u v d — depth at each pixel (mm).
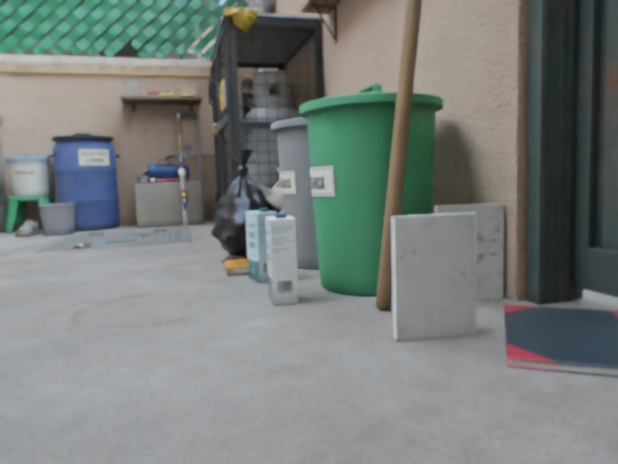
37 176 3216
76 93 3462
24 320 1046
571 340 758
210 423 566
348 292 1163
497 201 1100
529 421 545
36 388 684
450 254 828
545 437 511
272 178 2303
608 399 591
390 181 1003
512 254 1062
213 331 920
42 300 1230
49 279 1516
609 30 935
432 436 521
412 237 813
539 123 988
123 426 566
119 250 2156
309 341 843
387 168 1098
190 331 925
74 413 604
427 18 1344
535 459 472
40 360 796
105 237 2717
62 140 3148
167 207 3361
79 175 3141
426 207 1168
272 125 1543
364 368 714
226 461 488
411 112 1098
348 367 720
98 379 708
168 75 3598
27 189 3193
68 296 1265
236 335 891
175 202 3372
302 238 1517
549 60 977
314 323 948
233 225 1744
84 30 3468
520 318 882
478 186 1165
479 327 887
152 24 3588
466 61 1181
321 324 940
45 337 920
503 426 536
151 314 1058
